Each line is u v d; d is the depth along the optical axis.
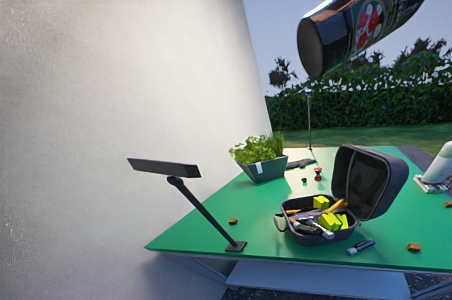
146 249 0.629
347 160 0.534
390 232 0.566
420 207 0.678
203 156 0.863
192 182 0.809
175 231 0.640
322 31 0.171
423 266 0.449
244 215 0.703
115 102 0.503
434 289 0.702
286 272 1.023
